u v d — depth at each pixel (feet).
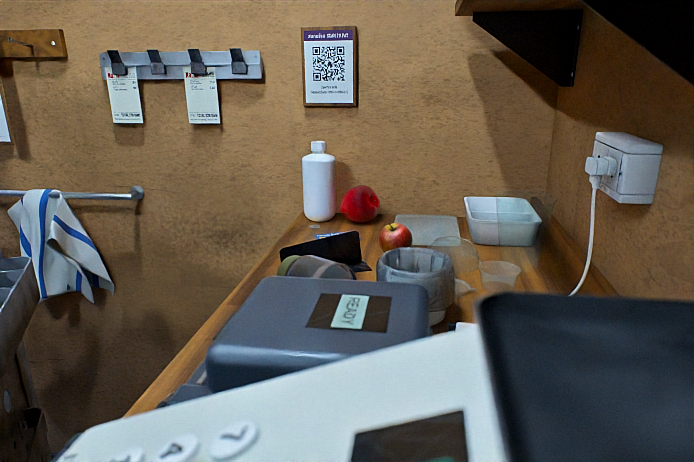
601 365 0.612
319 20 3.448
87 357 4.696
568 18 2.927
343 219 3.626
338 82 3.527
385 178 3.731
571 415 0.525
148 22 3.625
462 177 3.644
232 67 3.553
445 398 0.613
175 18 3.587
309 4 3.425
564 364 0.615
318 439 0.632
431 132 3.576
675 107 1.768
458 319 2.174
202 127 3.816
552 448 0.480
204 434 0.749
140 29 3.649
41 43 3.739
